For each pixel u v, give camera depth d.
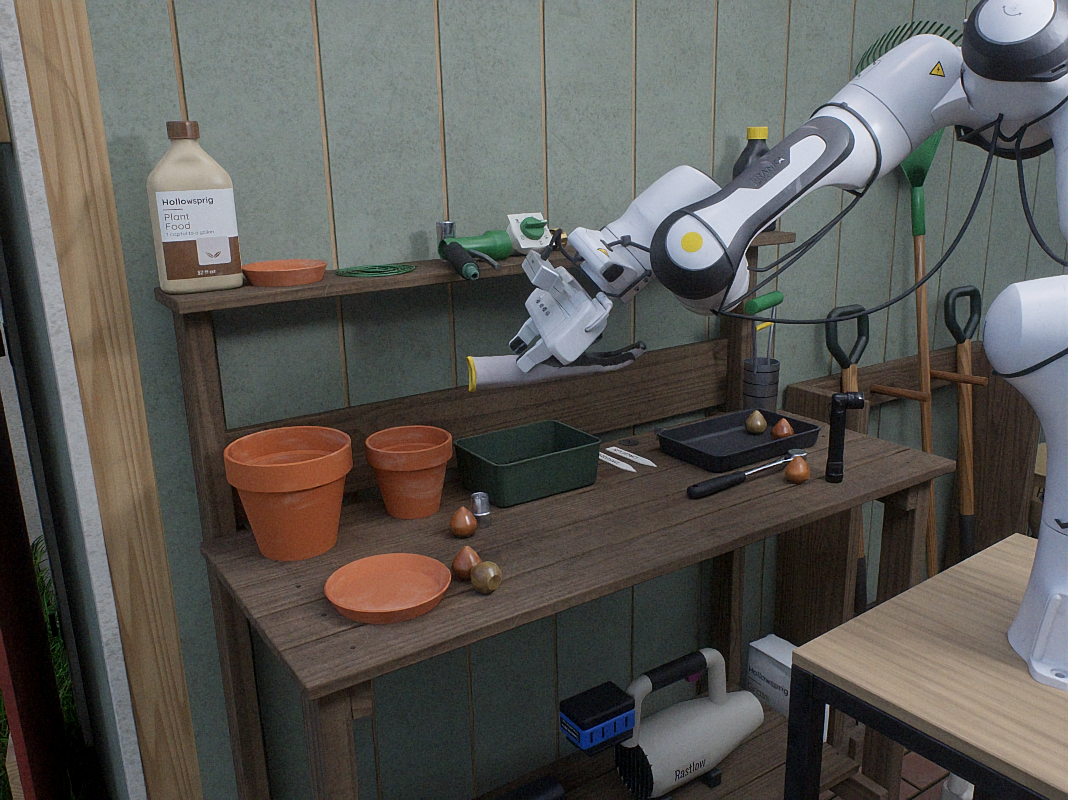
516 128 1.550
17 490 2.065
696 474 1.523
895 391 2.107
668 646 2.048
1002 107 0.970
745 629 2.187
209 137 1.284
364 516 1.387
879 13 1.981
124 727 1.388
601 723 1.536
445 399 1.540
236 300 1.198
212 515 1.322
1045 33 0.894
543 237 1.504
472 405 1.572
